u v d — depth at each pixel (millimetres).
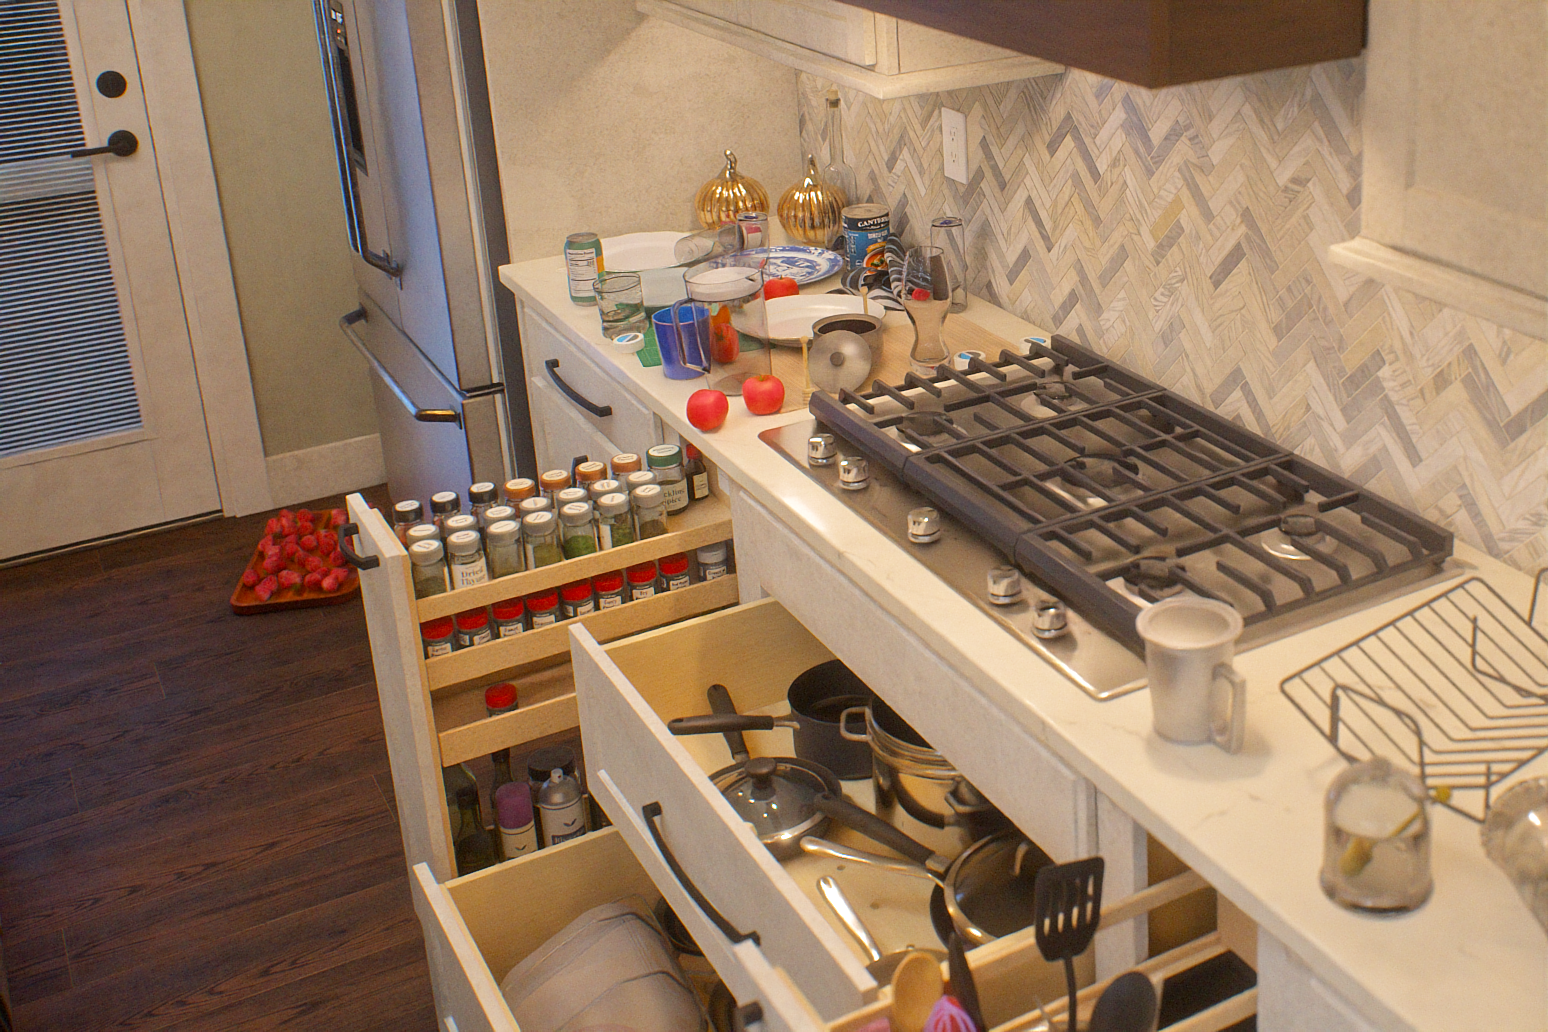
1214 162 2596
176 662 3998
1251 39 1723
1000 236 3171
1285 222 2485
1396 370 2349
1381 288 2344
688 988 2483
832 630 2473
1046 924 2010
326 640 4073
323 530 4514
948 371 2792
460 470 3763
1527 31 1628
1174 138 2669
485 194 3553
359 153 4061
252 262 4579
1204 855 1718
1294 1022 1718
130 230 4417
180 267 4493
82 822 3433
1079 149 2896
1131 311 2859
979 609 2171
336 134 3849
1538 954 1565
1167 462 2550
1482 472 2249
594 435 3296
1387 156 1804
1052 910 1856
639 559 2745
